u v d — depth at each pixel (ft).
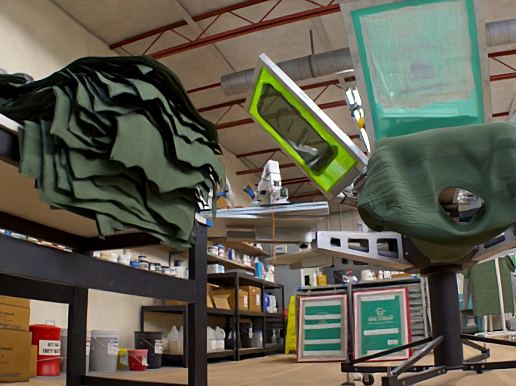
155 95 3.275
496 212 3.519
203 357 4.687
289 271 25.101
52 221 4.908
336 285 16.870
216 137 4.543
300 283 24.666
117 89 3.007
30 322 10.698
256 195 7.405
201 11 14.133
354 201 9.228
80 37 14.050
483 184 3.800
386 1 5.480
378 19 5.637
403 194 3.940
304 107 7.313
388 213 3.934
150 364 13.406
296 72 14.344
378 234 7.513
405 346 7.843
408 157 4.107
